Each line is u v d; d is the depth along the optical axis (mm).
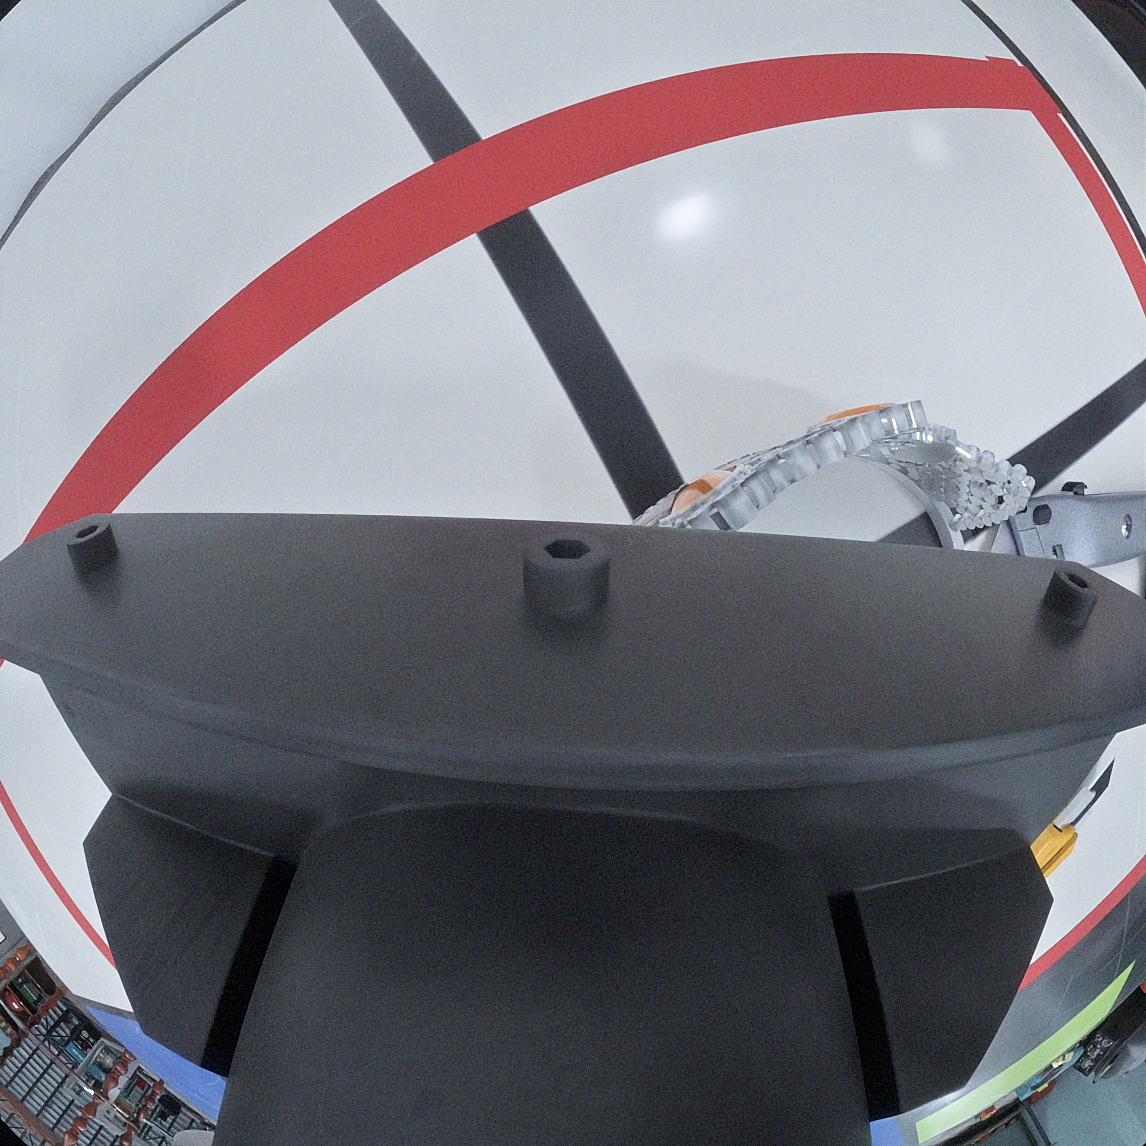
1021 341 140
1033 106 116
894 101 126
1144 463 143
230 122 131
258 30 121
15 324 143
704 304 144
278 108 131
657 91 132
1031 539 139
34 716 174
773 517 153
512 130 135
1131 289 130
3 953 1145
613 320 146
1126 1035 557
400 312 146
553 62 130
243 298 145
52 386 149
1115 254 128
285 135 134
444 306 146
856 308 142
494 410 150
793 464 67
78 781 178
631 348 147
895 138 130
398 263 143
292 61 127
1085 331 137
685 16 124
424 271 144
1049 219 130
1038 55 105
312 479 154
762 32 124
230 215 139
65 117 100
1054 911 180
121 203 135
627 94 132
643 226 141
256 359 148
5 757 183
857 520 152
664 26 125
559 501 153
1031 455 147
